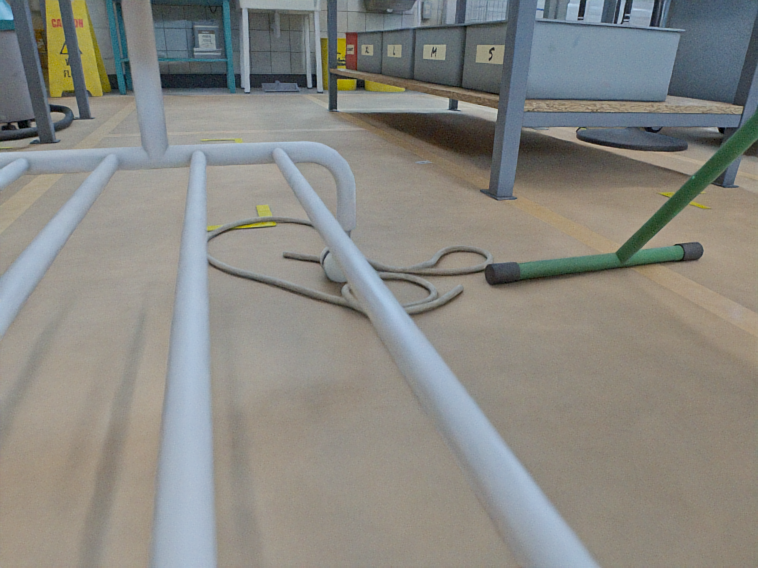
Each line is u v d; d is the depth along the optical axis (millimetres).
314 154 610
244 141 1683
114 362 503
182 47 3653
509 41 986
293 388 474
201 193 413
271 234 858
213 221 913
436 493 365
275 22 3476
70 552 311
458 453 160
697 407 461
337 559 315
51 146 1553
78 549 314
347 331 572
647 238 697
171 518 127
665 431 430
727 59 1763
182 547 120
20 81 1674
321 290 666
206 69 3760
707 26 1822
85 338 542
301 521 340
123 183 1149
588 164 1489
